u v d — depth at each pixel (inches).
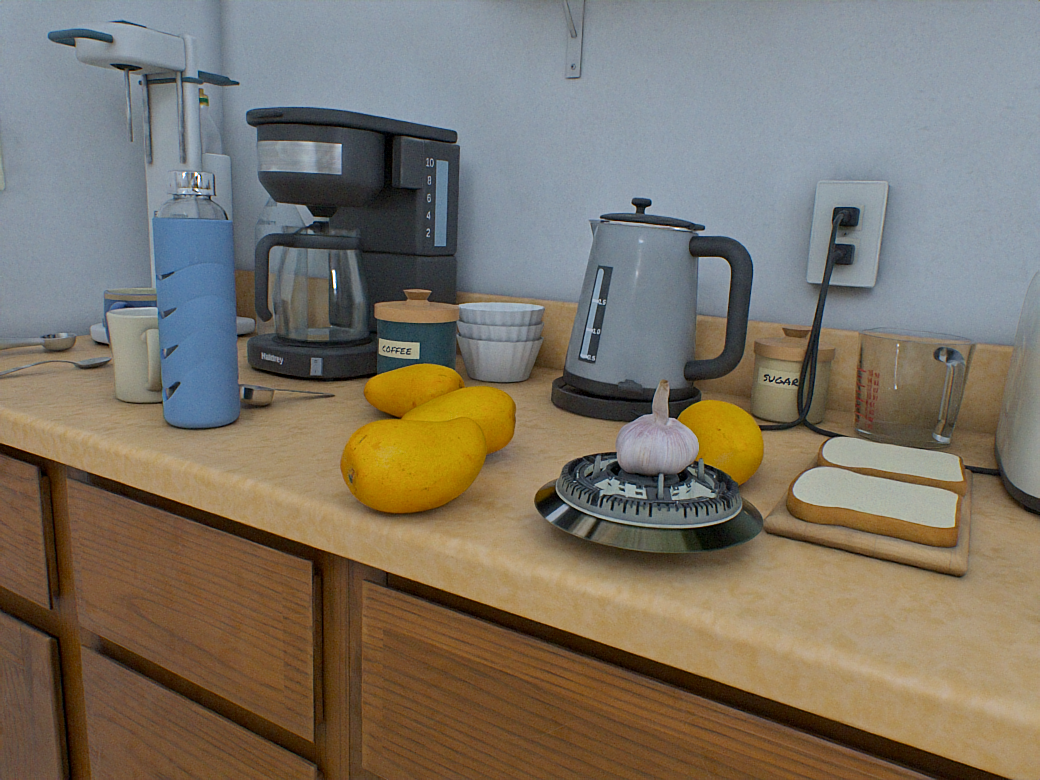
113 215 51.77
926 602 18.41
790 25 37.30
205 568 27.23
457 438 22.54
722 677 17.25
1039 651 16.42
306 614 25.18
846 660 15.93
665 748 18.92
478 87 46.51
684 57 40.08
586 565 19.61
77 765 36.01
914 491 23.13
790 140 38.12
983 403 34.97
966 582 19.59
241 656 26.98
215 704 29.65
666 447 20.34
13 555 34.23
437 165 42.75
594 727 19.89
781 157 38.45
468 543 20.68
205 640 27.91
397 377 32.04
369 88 50.64
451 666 22.06
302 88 53.55
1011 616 17.91
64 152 48.48
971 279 35.16
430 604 22.44
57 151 48.11
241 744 28.01
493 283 48.16
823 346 34.80
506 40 45.08
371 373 41.25
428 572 21.21
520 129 45.53
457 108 47.49
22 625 34.97
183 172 28.40
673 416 34.50
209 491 25.55
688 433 20.84
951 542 20.30
